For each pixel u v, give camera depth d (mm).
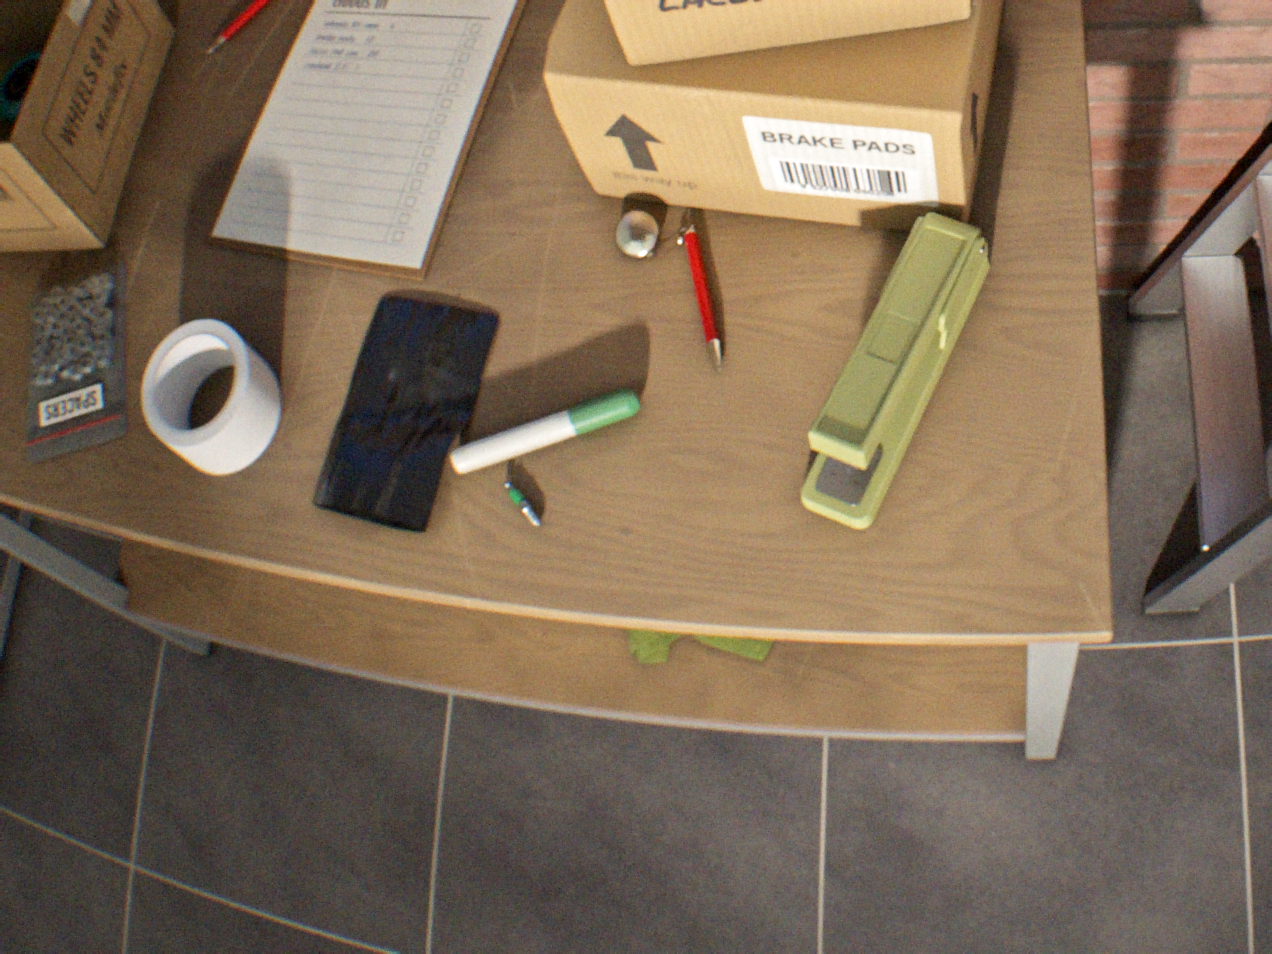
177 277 810
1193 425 1374
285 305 799
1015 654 1178
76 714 1210
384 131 895
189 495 696
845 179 799
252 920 1068
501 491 717
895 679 1162
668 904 1160
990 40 860
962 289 773
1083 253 829
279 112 908
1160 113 1381
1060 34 950
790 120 757
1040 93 915
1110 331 1660
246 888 1096
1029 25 956
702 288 805
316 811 1186
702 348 786
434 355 770
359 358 770
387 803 1208
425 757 1256
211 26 977
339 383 761
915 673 1166
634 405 745
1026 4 970
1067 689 886
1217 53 1299
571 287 815
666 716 1128
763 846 1215
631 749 1288
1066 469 731
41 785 1125
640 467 731
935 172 780
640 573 686
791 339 791
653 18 723
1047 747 1190
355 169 872
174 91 929
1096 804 1251
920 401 749
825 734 1145
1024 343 787
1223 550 1232
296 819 1174
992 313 801
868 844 1221
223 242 828
